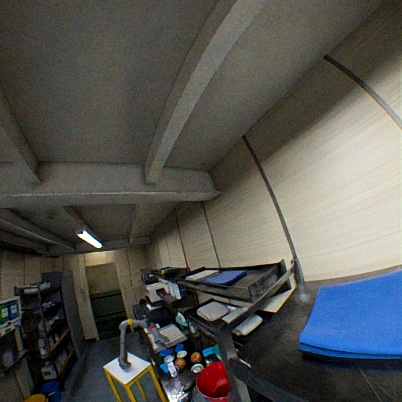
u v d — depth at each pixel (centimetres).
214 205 102.4
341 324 16.0
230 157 87.1
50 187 43.7
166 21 21.3
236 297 44.2
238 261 82.4
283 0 16.6
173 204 156.0
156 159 57.3
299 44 29.4
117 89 35.1
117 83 33.3
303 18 20.5
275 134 59.8
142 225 207.5
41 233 102.4
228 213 90.2
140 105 44.1
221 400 31.2
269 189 64.7
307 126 46.3
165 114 44.6
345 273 34.0
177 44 28.0
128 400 66.5
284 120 54.8
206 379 48.3
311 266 46.0
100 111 39.6
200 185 94.2
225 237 92.8
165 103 45.3
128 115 46.1
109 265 379.2
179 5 18.0
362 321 13.1
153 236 273.6
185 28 24.1
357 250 31.6
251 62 37.0
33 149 36.8
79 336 159.8
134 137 57.4
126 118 47.0
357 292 21.2
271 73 41.6
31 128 29.5
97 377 92.6
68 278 205.4
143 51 27.2
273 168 62.4
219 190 97.3
